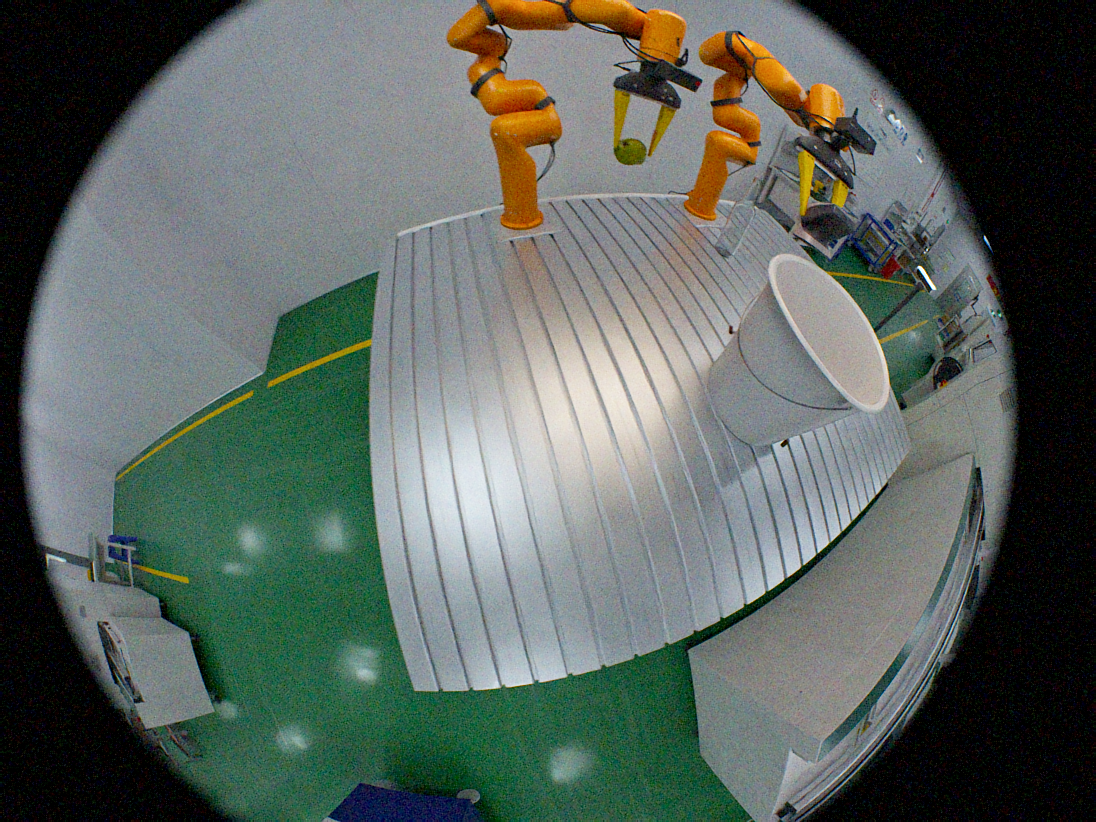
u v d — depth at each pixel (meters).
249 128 0.556
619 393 0.497
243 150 0.651
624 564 0.393
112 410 0.904
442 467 0.473
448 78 0.794
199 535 1.212
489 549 0.419
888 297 1.600
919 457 0.582
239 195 0.880
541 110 0.419
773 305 0.268
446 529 0.435
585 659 0.340
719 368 0.445
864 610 0.328
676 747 0.649
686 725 0.705
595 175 1.556
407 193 1.423
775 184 1.371
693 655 0.760
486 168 1.403
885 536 0.525
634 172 1.538
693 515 0.408
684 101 0.942
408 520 0.443
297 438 1.429
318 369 1.600
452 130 1.110
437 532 0.434
